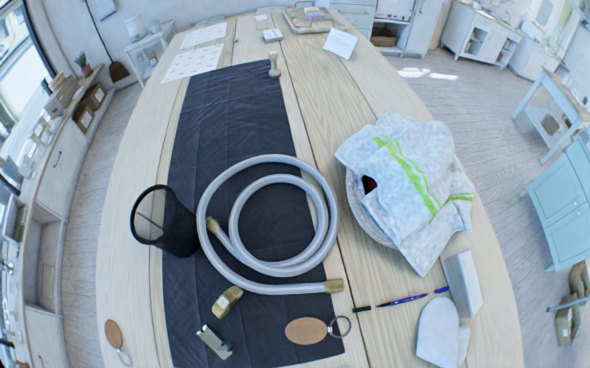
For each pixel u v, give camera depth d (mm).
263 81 538
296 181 370
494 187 1225
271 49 639
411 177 281
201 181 384
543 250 932
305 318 268
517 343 199
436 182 285
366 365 233
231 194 371
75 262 875
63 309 658
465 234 331
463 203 309
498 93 1921
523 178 1270
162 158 414
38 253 747
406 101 509
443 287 282
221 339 250
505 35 1702
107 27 1197
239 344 248
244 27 767
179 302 273
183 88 543
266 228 342
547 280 803
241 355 240
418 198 284
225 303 246
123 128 1512
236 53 634
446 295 279
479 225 338
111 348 202
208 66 598
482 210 354
